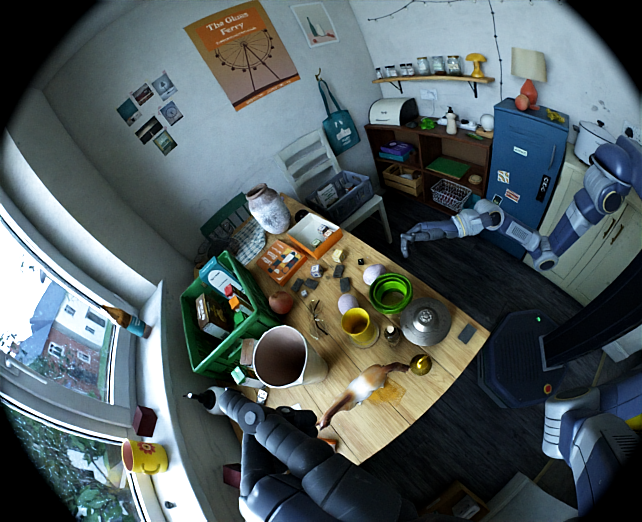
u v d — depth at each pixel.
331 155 1.380
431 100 1.101
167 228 1.057
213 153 1.007
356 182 1.391
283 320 0.684
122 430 0.267
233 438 0.489
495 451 0.584
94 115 0.405
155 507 0.152
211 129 0.916
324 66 1.013
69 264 0.368
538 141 0.519
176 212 1.050
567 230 0.310
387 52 0.975
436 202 1.552
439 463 0.680
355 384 0.379
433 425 0.827
